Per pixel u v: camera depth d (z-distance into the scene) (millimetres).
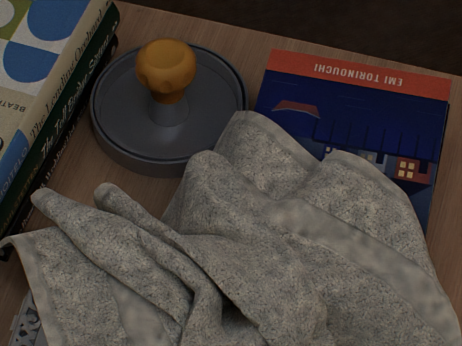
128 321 848
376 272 901
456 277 988
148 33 1130
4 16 1021
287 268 869
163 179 1041
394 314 888
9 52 1000
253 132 976
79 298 865
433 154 972
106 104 1075
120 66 1085
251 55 1115
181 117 1060
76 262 880
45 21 1018
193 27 1133
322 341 898
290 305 858
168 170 1032
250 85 1096
